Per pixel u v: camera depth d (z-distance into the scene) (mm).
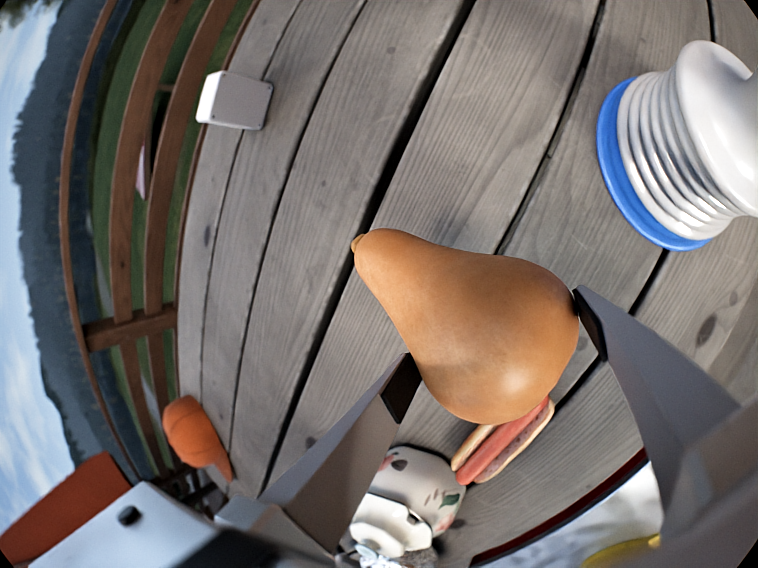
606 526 215
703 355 135
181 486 1916
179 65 1891
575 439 211
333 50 271
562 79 171
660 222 131
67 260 586
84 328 789
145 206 2505
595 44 144
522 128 200
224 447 605
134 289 3181
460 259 114
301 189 324
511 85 195
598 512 225
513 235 223
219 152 400
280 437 462
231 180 391
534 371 80
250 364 440
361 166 280
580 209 190
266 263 374
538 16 161
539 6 156
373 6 234
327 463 68
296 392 406
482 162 223
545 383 81
